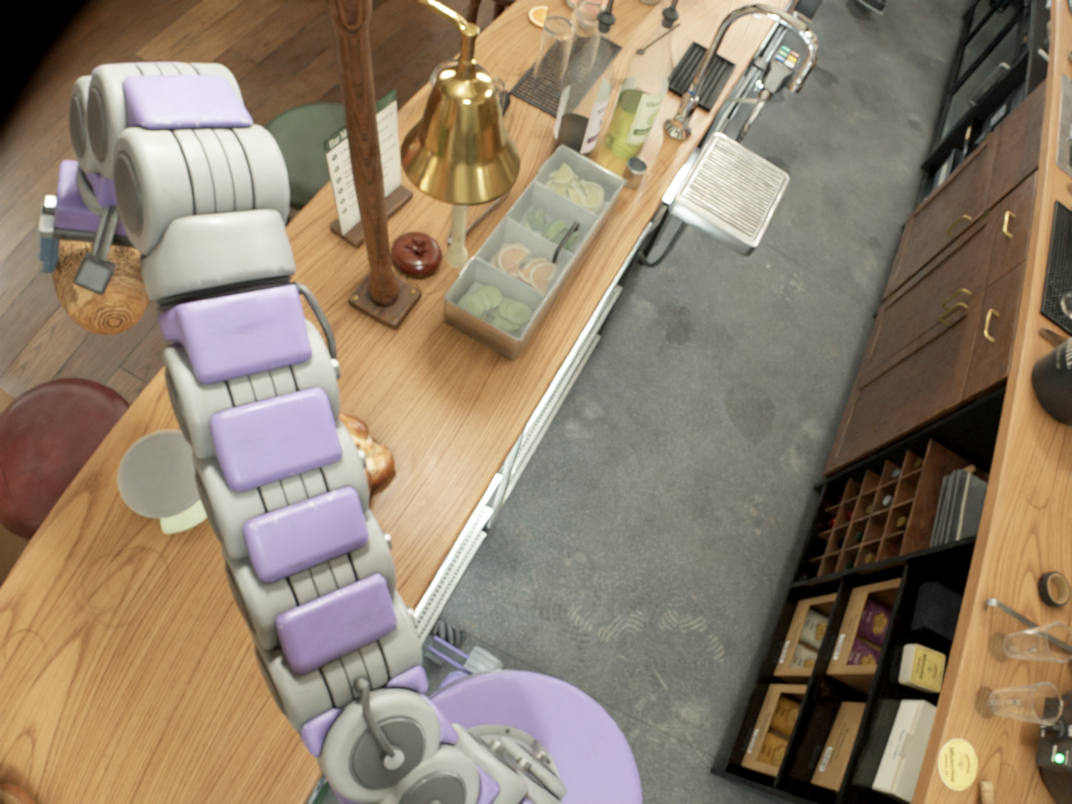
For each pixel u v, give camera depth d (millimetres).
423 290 1032
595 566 2060
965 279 2018
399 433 948
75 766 693
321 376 389
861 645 1746
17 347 1745
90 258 412
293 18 2419
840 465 2206
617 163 1231
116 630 759
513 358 1028
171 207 316
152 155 303
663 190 1241
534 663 1914
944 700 1165
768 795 1670
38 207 1887
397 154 996
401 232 1054
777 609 2190
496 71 1225
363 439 887
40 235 449
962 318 1902
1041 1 2675
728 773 1840
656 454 2247
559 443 2159
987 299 1797
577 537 2073
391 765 434
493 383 1015
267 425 367
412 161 615
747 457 2347
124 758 716
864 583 1817
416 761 458
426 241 1025
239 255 340
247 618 392
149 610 779
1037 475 1383
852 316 2713
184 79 335
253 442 363
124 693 740
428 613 1497
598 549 2080
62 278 511
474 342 1028
